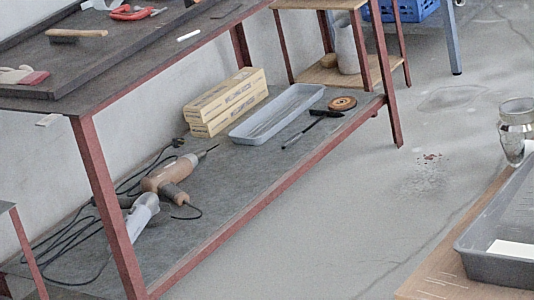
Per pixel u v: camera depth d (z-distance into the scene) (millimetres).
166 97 3894
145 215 3190
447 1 4168
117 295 2929
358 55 4017
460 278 1640
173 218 3274
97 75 2779
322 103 3826
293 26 4464
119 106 3709
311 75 4296
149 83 3817
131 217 3166
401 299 1642
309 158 3452
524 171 1786
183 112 3786
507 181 1747
